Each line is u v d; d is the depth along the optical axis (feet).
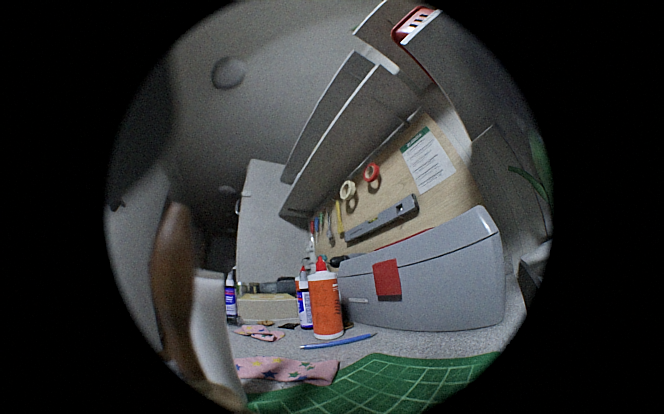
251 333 0.712
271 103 3.850
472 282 0.389
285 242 3.783
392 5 0.408
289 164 3.869
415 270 0.666
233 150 5.198
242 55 2.173
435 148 1.303
